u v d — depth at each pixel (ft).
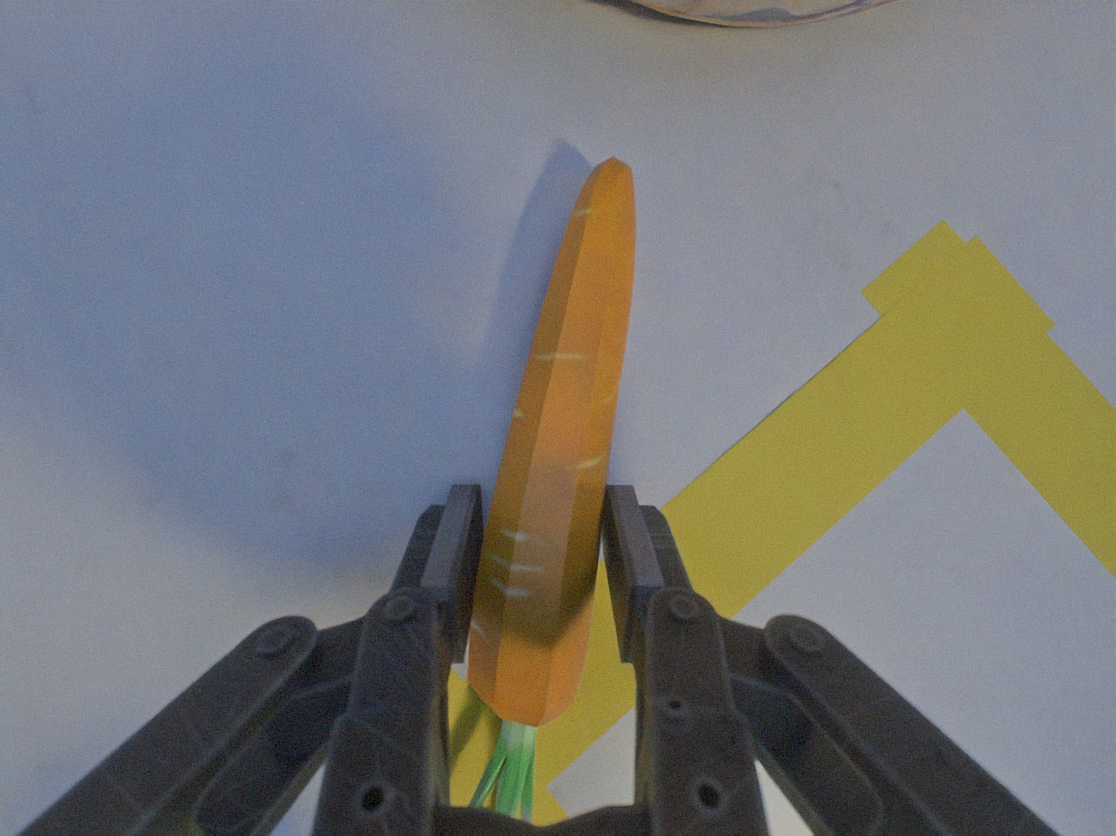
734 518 0.438
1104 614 0.446
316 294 0.440
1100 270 0.473
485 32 0.466
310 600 0.419
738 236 0.460
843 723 0.207
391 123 0.455
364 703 0.213
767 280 0.458
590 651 0.424
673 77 0.470
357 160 0.451
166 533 0.418
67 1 0.451
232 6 0.458
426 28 0.464
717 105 0.470
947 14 0.488
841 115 0.474
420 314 0.442
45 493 0.417
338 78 0.456
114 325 0.430
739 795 0.167
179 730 0.201
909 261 0.465
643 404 0.444
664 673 0.228
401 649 0.238
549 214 0.454
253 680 0.222
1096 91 0.488
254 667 0.228
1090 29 0.493
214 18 0.456
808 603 0.436
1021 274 0.469
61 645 0.408
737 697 0.249
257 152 0.448
